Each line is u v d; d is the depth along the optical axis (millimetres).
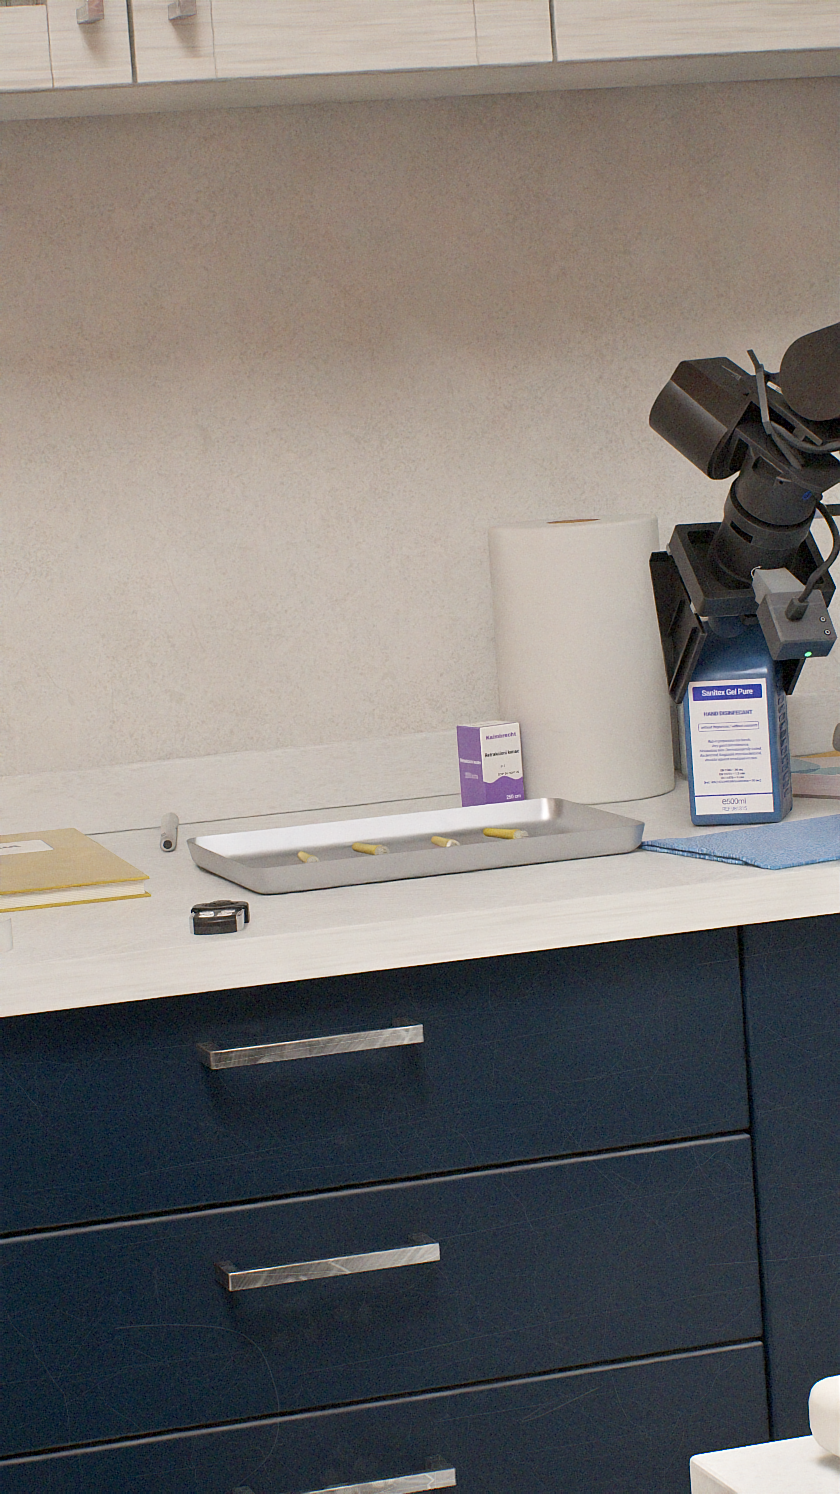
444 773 3014
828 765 2887
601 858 2614
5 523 2919
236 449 2970
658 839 2636
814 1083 2536
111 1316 2401
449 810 2777
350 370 2992
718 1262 2525
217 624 2977
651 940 2491
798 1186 2539
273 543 2985
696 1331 2524
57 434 2926
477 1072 2462
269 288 2967
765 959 2518
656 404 2644
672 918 2465
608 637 2884
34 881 2599
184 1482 2425
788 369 2594
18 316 2909
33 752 2941
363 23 2629
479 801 2893
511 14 2661
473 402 3025
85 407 2930
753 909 2482
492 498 3036
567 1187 2488
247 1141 2419
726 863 2549
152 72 2587
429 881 2565
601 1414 2509
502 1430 2488
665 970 2495
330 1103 2433
